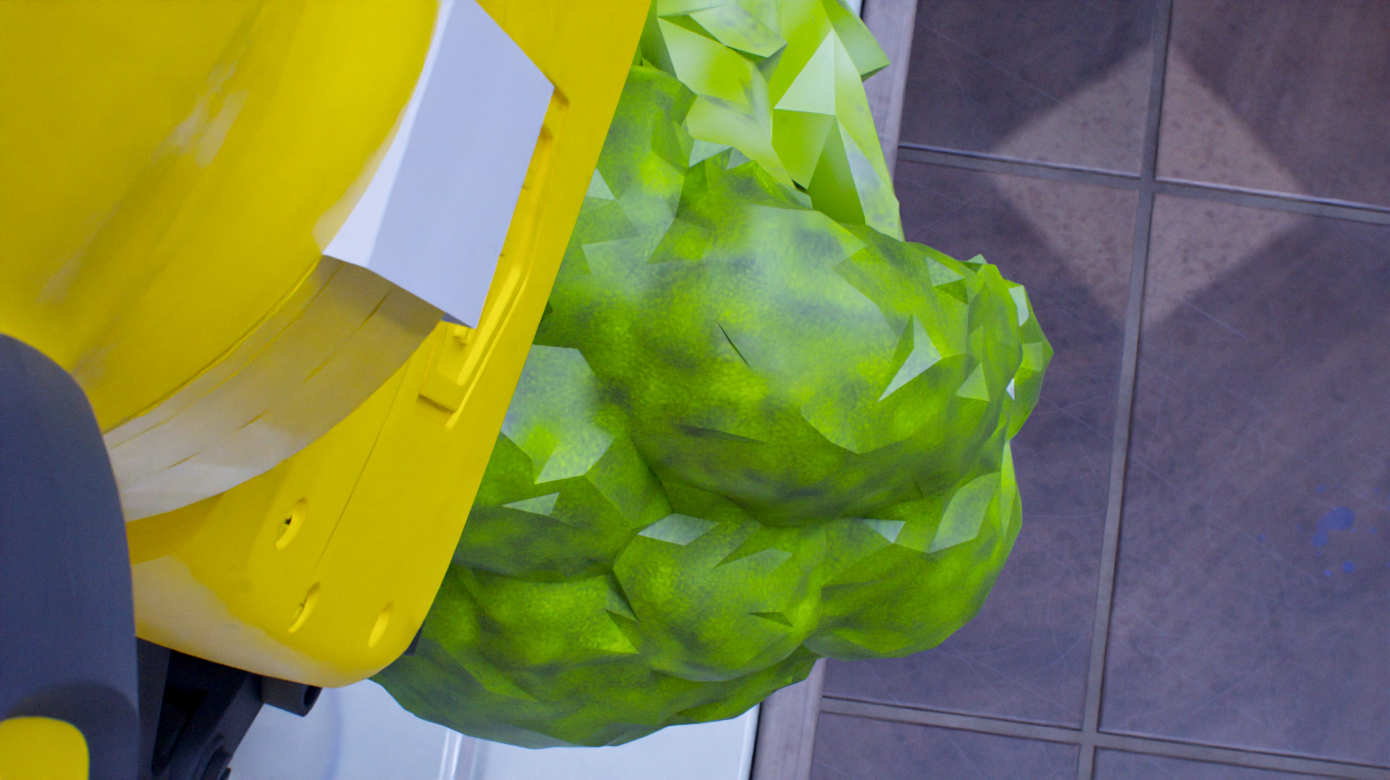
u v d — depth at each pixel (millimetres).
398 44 250
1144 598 1687
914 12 826
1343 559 1696
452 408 389
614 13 404
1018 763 1653
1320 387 1733
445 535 411
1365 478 1713
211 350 254
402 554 394
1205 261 1761
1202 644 1678
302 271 255
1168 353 1740
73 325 226
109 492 218
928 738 1658
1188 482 1712
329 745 749
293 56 238
